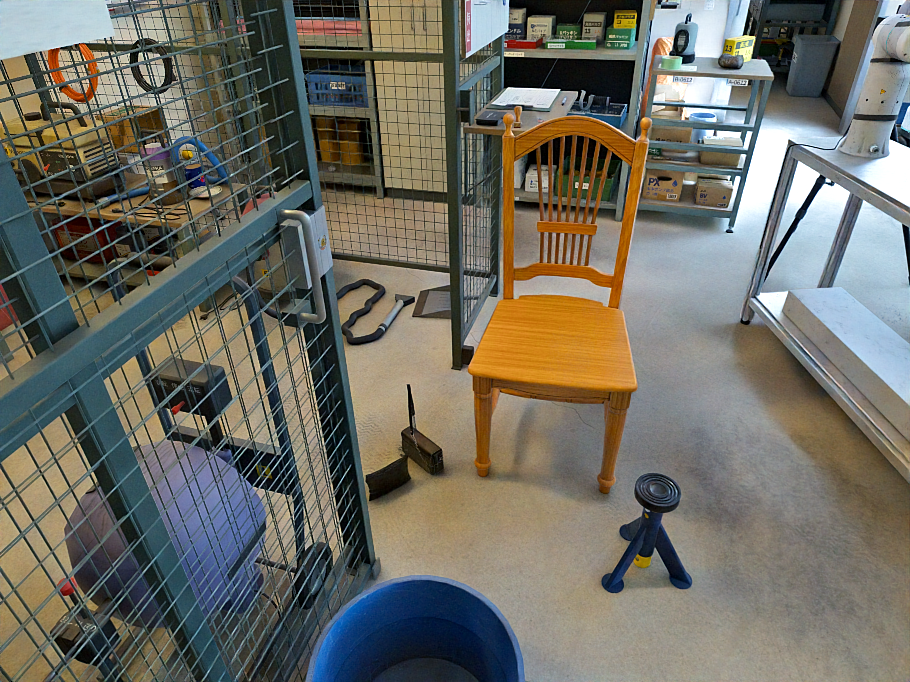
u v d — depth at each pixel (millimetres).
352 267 3285
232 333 2777
